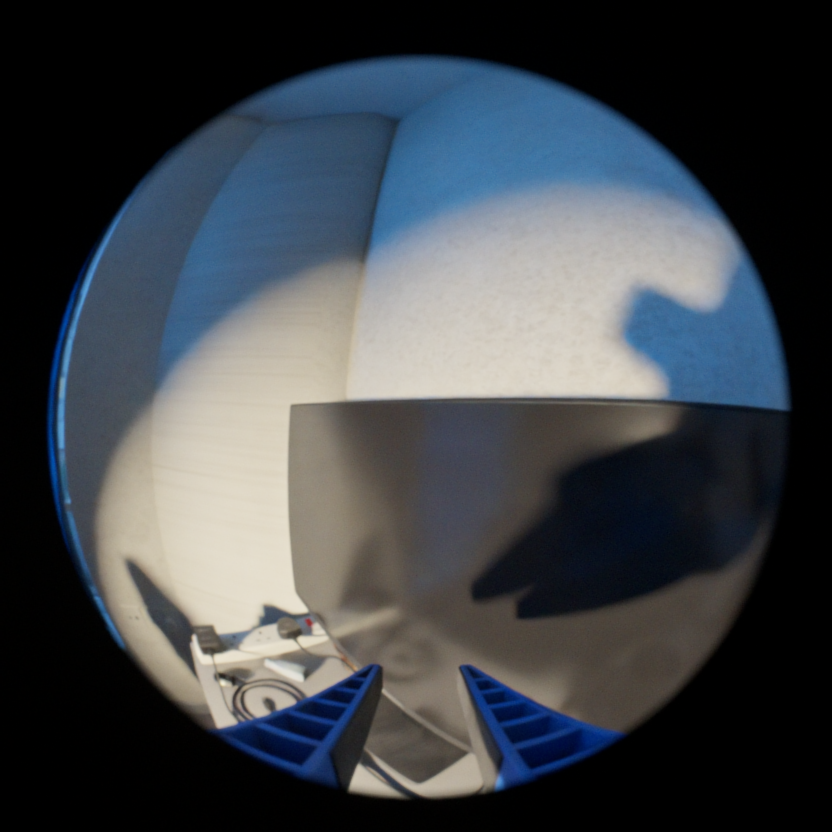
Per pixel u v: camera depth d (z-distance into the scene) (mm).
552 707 102
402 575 214
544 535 133
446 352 389
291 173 499
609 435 113
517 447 149
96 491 326
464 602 167
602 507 112
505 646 140
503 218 315
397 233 496
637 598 90
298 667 329
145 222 316
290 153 491
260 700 231
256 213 493
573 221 242
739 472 59
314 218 518
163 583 451
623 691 72
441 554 185
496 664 141
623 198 185
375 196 587
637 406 103
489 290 337
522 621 135
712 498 70
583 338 250
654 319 191
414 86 379
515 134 275
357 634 271
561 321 268
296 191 506
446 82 350
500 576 150
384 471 236
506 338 319
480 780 114
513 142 282
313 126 491
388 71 290
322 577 334
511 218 306
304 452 374
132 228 286
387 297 503
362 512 259
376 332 521
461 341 370
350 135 515
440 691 173
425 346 421
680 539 80
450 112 388
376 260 545
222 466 506
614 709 69
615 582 101
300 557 396
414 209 461
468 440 174
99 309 291
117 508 378
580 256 244
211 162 389
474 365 353
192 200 410
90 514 296
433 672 181
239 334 505
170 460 482
